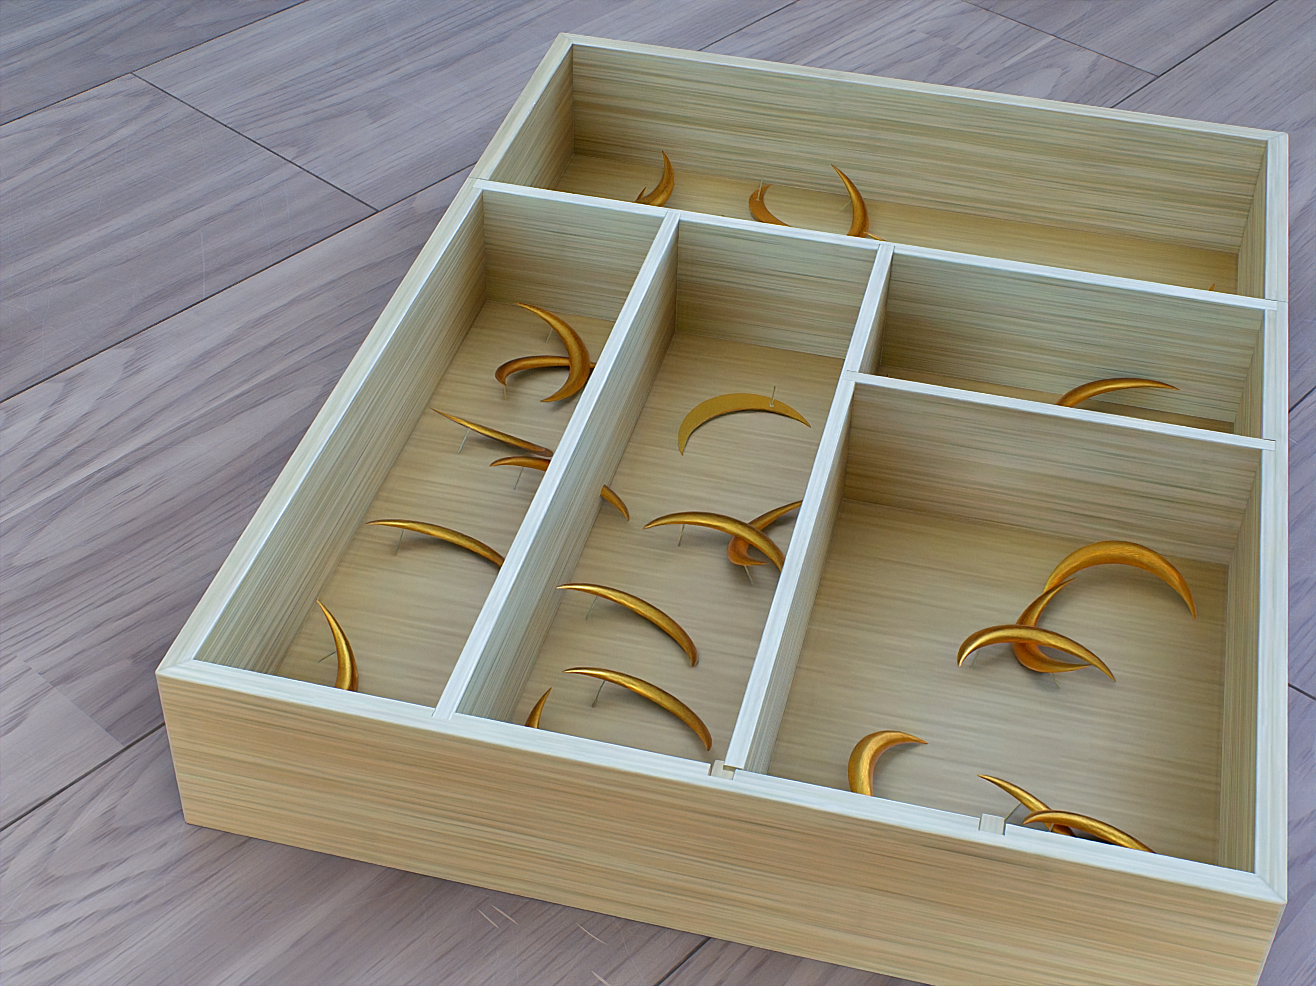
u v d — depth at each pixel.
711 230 0.782
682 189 0.912
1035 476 0.709
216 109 0.978
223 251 0.879
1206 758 0.640
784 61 1.032
